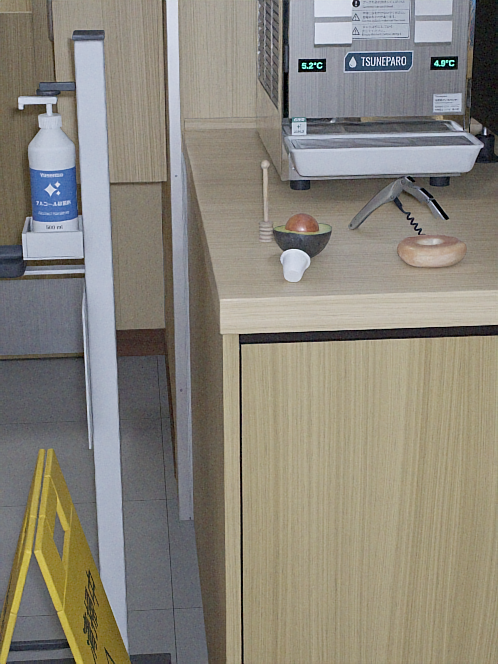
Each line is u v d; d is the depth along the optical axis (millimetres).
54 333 3656
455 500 1676
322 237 1646
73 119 2724
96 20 2660
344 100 1963
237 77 2476
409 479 1660
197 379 2332
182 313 2623
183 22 2432
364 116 1974
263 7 2205
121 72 2700
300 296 1534
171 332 2996
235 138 2414
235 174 2135
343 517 1670
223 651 1791
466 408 1634
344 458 1642
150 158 2766
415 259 1627
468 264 1651
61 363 3657
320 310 1540
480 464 1662
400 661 1752
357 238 1768
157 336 3693
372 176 2007
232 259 1677
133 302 3658
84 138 1802
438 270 1628
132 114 2731
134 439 3172
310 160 1892
